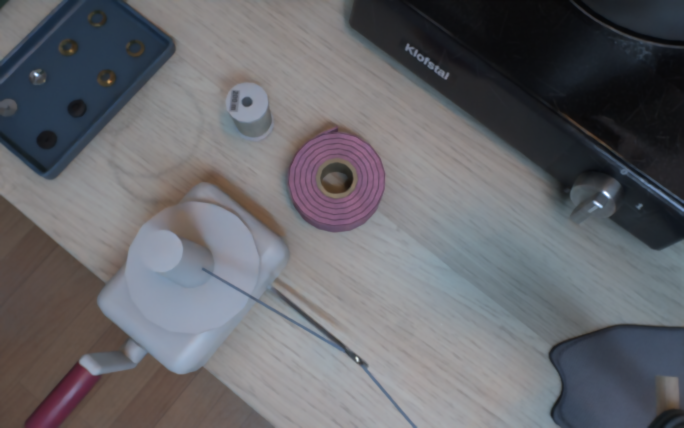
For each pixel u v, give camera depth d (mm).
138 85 440
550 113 390
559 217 437
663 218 391
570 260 430
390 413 404
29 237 1167
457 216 435
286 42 460
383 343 413
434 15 397
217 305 360
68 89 443
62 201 428
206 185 386
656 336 417
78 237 422
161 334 362
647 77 392
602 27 399
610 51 396
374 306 419
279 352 410
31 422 314
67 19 455
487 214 436
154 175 434
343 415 402
